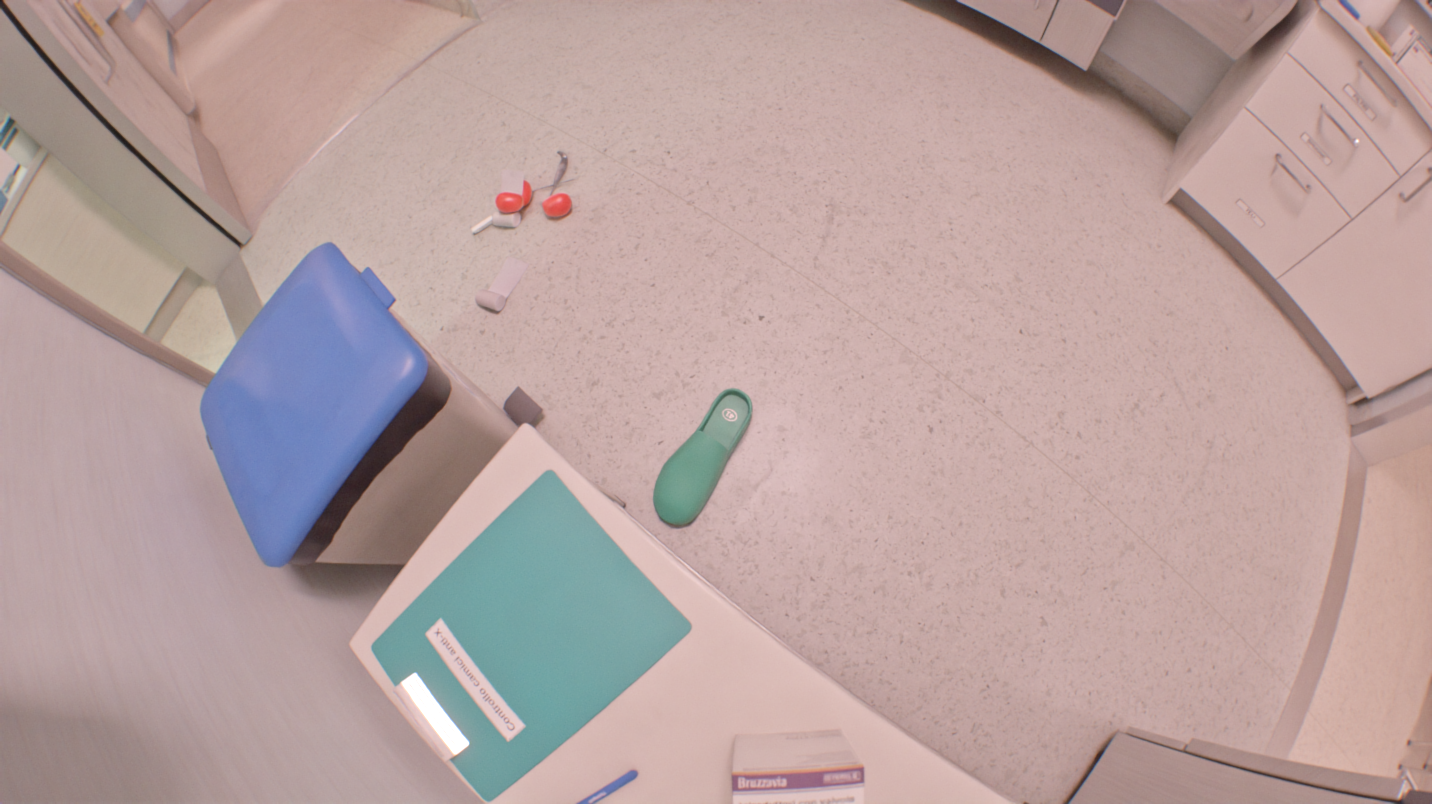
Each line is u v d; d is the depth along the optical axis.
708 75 1.359
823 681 0.470
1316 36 0.466
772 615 0.911
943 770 0.434
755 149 1.251
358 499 0.513
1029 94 1.357
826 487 0.983
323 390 0.470
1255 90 0.725
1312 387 1.028
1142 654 0.846
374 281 0.540
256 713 0.292
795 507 0.972
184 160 0.944
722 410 0.993
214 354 1.120
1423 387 0.657
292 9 2.011
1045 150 1.270
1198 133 1.101
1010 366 1.055
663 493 0.931
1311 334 1.056
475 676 0.467
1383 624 0.753
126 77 0.659
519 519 0.520
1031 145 1.274
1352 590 0.815
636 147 1.263
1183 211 1.220
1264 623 0.831
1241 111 0.793
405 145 1.329
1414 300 0.596
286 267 1.202
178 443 0.446
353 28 1.704
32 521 0.146
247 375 0.481
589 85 1.363
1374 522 0.871
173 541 0.337
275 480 0.438
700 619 0.491
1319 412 1.001
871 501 0.973
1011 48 1.447
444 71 1.454
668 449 1.010
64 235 0.588
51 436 0.208
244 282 1.198
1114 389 1.035
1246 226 1.013
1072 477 0.975
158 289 1.048
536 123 1.316
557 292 1.126
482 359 1.079
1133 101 1.390
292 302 0.511
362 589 0.648
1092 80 1.414
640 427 1.025
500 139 1.302
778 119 1.288
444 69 1.459
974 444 1.003
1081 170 1.250
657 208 1.193
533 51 1.450
